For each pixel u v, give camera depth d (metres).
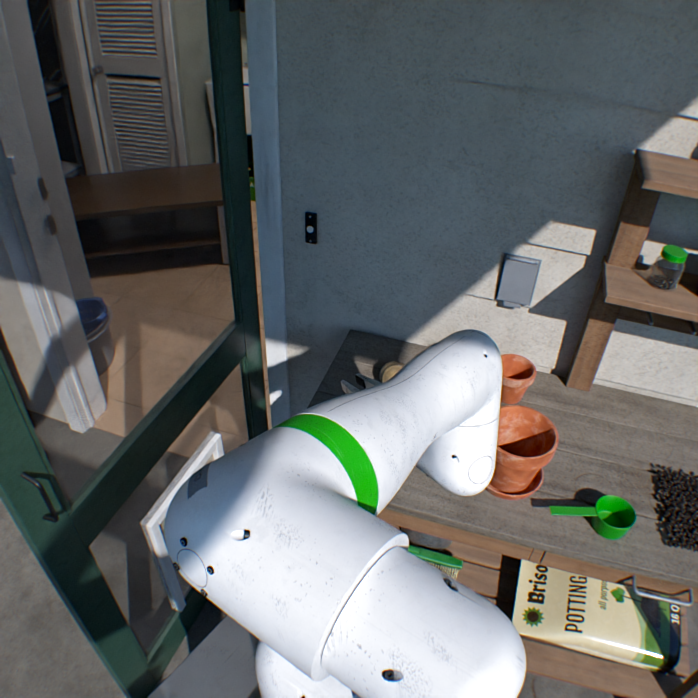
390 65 1.254
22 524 1.038
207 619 1.926
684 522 1.188
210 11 1.184
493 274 1.486
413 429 0.590
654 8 1.024
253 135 1.442
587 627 1.549
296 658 0.384
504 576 1.796
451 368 0.700
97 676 1.747
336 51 1.272
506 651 0.350
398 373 0.693
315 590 0.377
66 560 1.183
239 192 1.496
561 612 1.600
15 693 1.676
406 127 1.330
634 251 1.272
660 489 1.267
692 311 1.172
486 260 1.471
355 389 1.075
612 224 1.310
